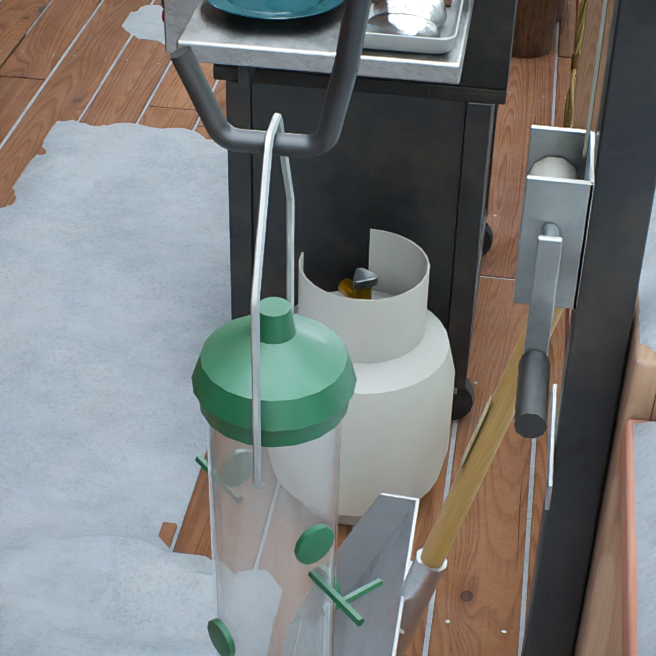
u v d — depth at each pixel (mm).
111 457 2511
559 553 1397
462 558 2366
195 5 2214
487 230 3030
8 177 3327
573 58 2867
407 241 2295
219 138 708
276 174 2374
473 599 2293
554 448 1325
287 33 1947
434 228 2388
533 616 1452
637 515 1126
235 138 709
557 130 1204
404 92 2246
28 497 2445
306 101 2288
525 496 2489
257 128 2330
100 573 2273
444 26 1964
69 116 3571
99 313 2874
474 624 2250
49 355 2749
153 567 2283
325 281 2483
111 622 2218
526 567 2354
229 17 1985
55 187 3242
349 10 660
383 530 2087
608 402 1282
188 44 1922
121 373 2705
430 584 1862
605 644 1392
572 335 1247
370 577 2093
